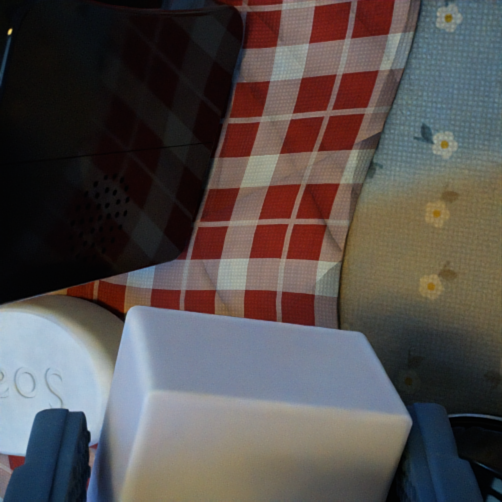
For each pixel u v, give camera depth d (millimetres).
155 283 400
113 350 380
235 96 376
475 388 350
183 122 354
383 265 359
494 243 341
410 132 349
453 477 232
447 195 346
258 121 373
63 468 237
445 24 340
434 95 344
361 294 364
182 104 350
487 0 333
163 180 358
